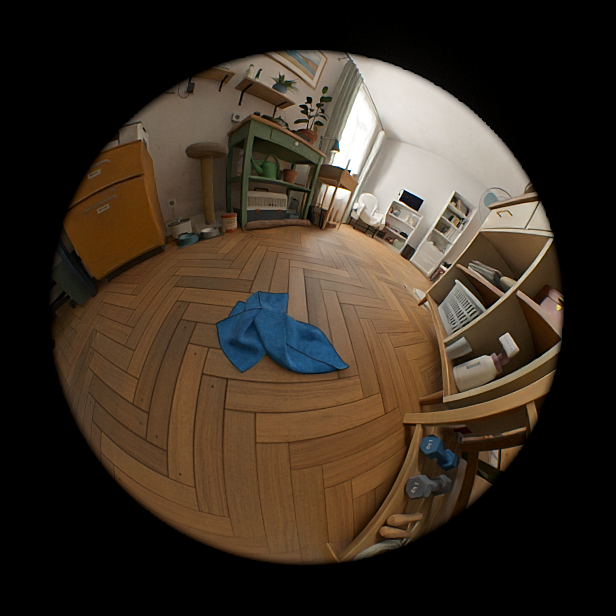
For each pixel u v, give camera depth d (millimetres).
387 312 474
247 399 179
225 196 672
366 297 499
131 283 203
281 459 115
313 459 123
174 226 423
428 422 122
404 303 591
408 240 1992
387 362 306
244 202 585
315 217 1144
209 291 312
